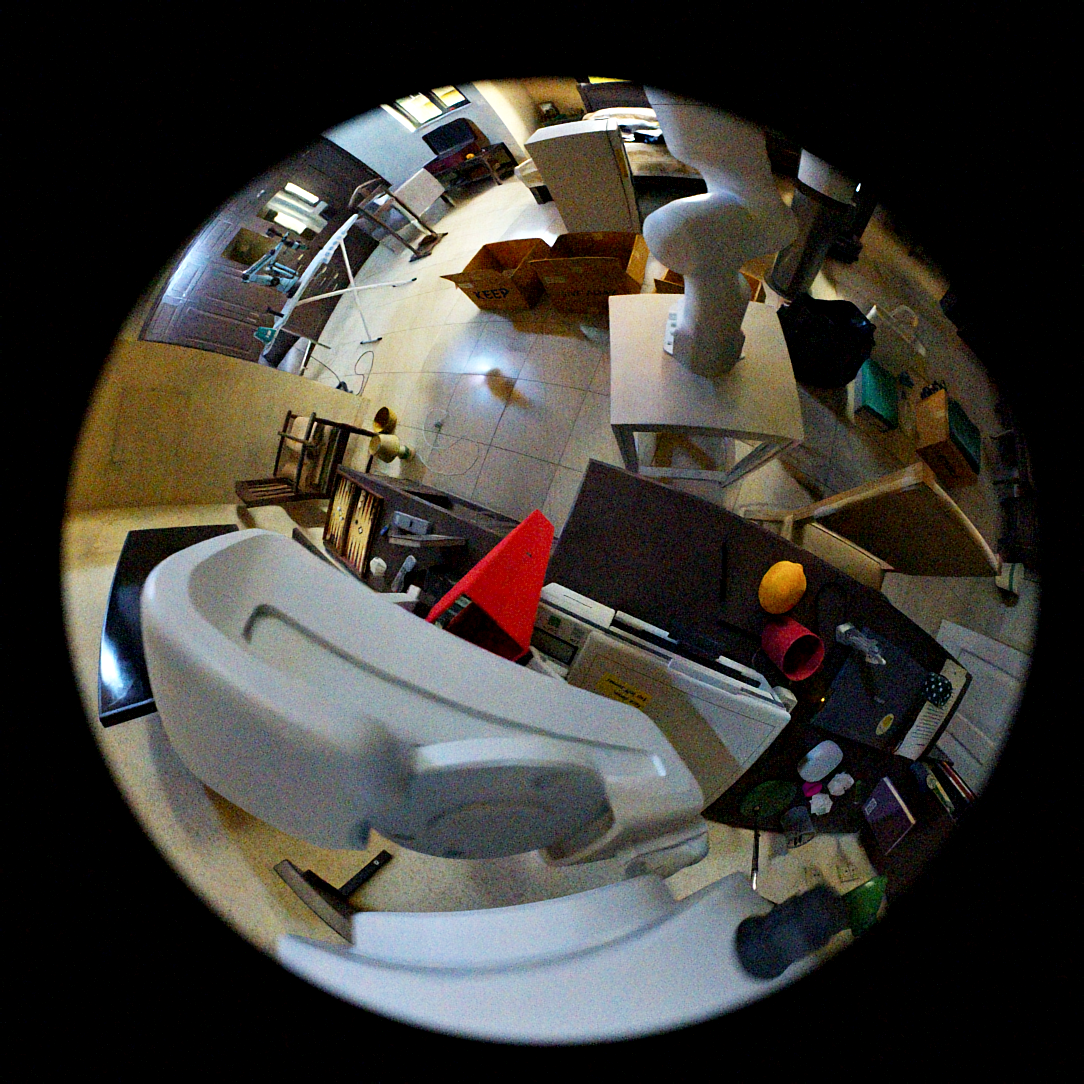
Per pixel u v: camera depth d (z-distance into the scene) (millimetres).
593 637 352
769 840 360
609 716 110
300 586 59
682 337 396
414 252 1372
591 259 692
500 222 1189
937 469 485
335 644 53
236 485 917
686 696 316
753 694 309
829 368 620
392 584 933
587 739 85
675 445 1086
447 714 63
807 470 886
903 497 202
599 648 349
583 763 51
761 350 400
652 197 785
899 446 631
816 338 527
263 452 1111
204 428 654
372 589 1022
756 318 385
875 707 286
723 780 300
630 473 466
